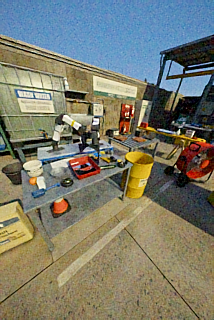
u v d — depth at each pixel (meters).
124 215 1.225
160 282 0.771
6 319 0.599
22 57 2.078
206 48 3.286
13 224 0.783
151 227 1.124
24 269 0.780
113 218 1.182
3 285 0.706
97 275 0.780
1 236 0.777
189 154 1.633
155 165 2.367
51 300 0.667
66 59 2.513
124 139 1.894
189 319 0.643
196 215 1.295
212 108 4.868
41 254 0.862
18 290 0.693
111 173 0.943
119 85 3.729
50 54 2.306
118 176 1.895
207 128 3.241
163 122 7.141
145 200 1.447
